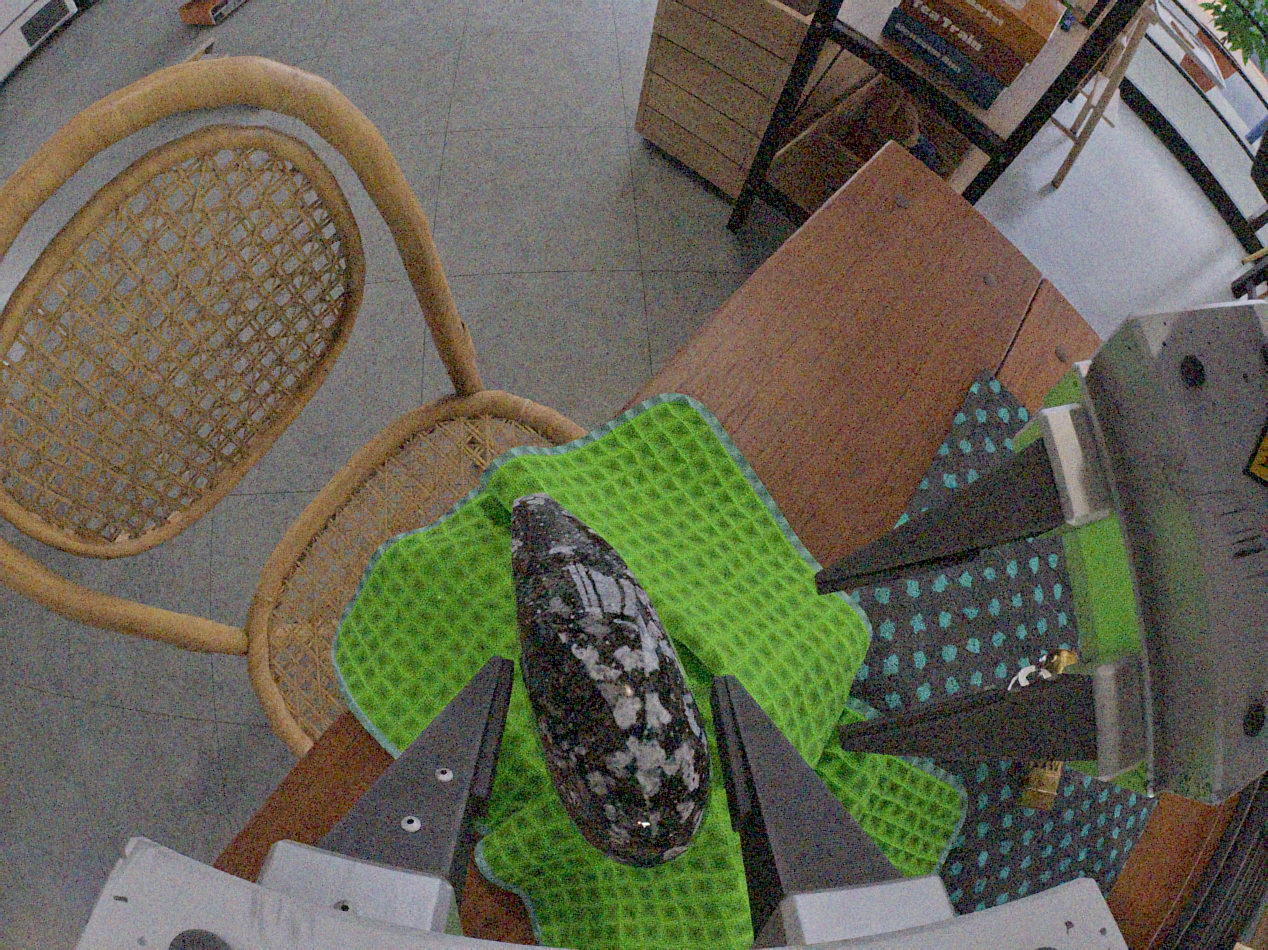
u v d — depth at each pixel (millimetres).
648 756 80
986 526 100
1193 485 72
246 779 828
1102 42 399
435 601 228
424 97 1209
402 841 64
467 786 75
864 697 240
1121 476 92
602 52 1303
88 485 282
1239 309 74
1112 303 1326
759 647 206
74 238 187
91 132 157
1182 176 1696
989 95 631
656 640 90
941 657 248
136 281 244
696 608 206
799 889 63
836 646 223
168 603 882
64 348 221
